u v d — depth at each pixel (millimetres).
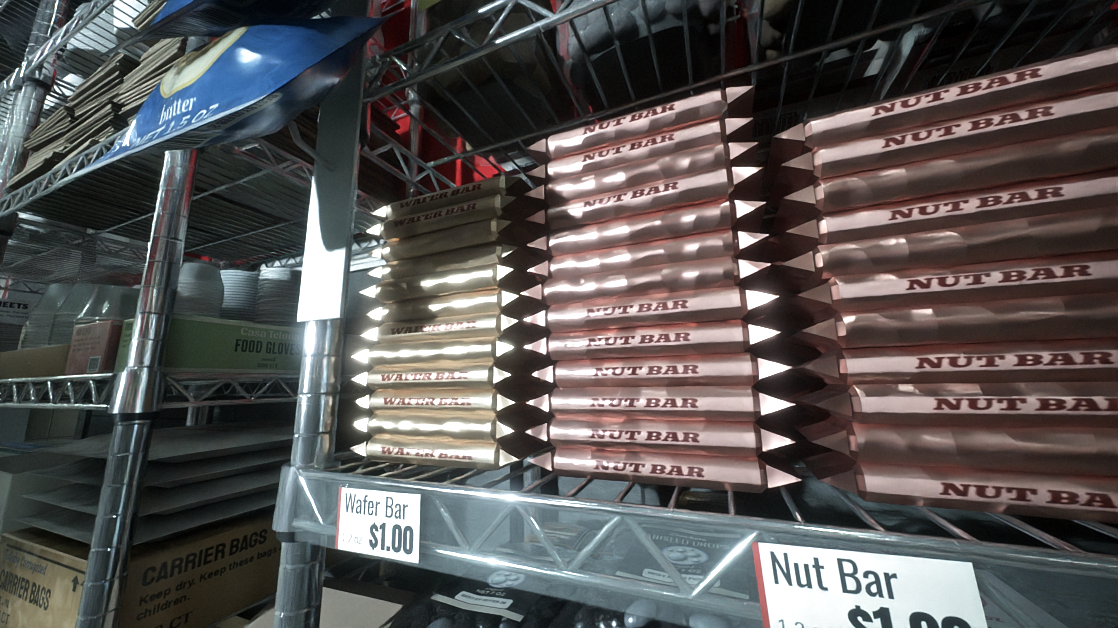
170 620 380
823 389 190
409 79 252
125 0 621
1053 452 129
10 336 707
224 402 402
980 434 140
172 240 379
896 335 152
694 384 184
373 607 372
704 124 200
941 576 110
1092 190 139
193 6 175
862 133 169
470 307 241
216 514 438
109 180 544
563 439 198
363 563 654
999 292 144
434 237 258
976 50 289
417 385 242
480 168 644
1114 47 139
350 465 246
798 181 186
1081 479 130
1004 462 136
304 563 233
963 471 143
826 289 164
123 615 351
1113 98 138
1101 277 133
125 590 354
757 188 197
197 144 185
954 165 153
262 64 160
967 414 140
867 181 164
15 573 409
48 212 643
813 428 184
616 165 219
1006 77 149
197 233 741
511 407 231
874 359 156
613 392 194
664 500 484
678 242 195
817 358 198
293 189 582
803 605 121
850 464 161
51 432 1741
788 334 460
